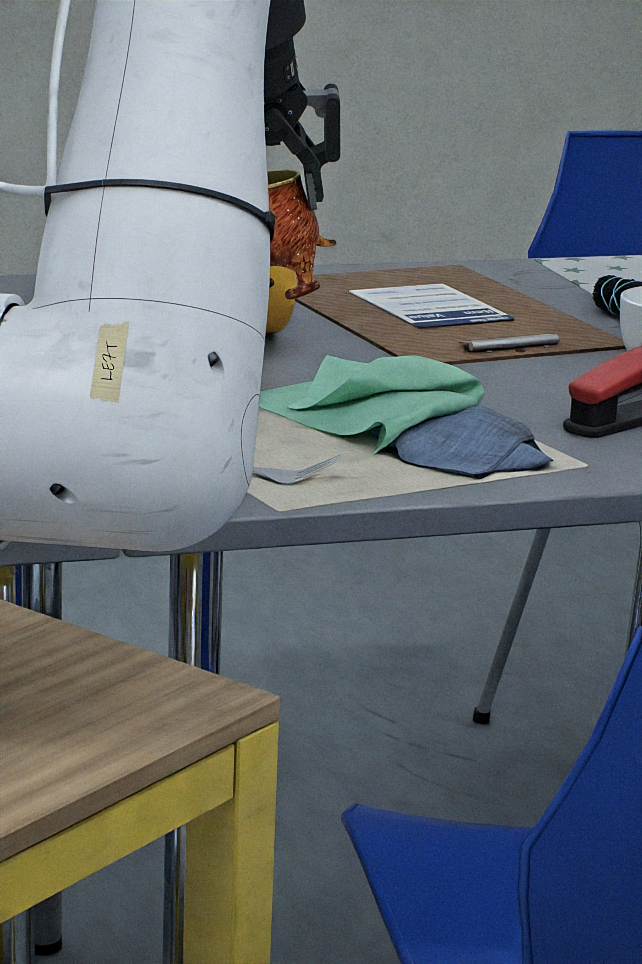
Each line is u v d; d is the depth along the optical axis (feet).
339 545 12.028
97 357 3.699
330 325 6.939
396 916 5.173
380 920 8.255
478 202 13.979
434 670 10.477
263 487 5.432
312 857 8.696
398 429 5.684
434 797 9.228
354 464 5.630
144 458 3.686
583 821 4.179
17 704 4.245
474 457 5.671
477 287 7.447
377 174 13.720
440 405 5.861
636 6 13.875
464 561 11.871
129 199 3.757
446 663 10.562
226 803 4.312
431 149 13.773
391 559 11.856
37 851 3.845
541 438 5.910
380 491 5.439
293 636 10.801
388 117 13.624
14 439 3.691
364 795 9.220
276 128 5.960
